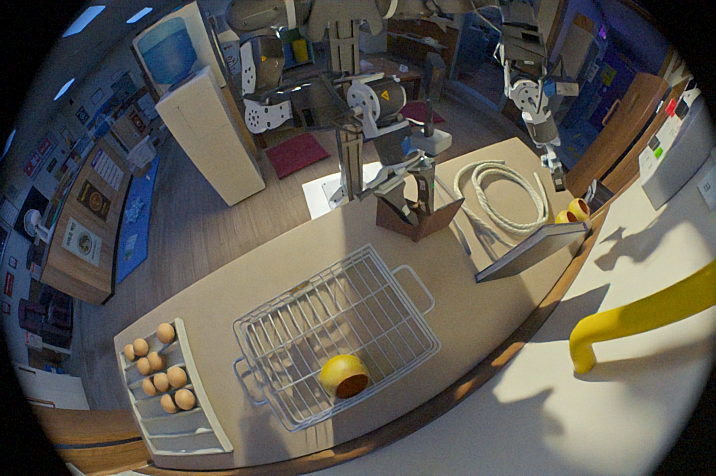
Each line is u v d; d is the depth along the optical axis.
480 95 2.220
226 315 0.348
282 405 0.281
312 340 0.333
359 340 0.333
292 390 0.295
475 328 0.332
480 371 0.279
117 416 0.419
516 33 0.157
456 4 0.189
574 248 0.389
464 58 2.111
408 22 2.137
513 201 0.448
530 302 0.343
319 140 1.720
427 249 0.399
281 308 0.356
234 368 0.265
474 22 2.944
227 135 0.973
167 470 0.143
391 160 0.266
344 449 0.233
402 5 0.223
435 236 0.410
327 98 0.238
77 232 0.716
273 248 0.406
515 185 0.472
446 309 0.350
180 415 0.230
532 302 0.343
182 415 0.232
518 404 0.141
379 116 0.230
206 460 0.201
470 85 2.374
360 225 0.424
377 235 0.414
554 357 0.163
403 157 0.260
